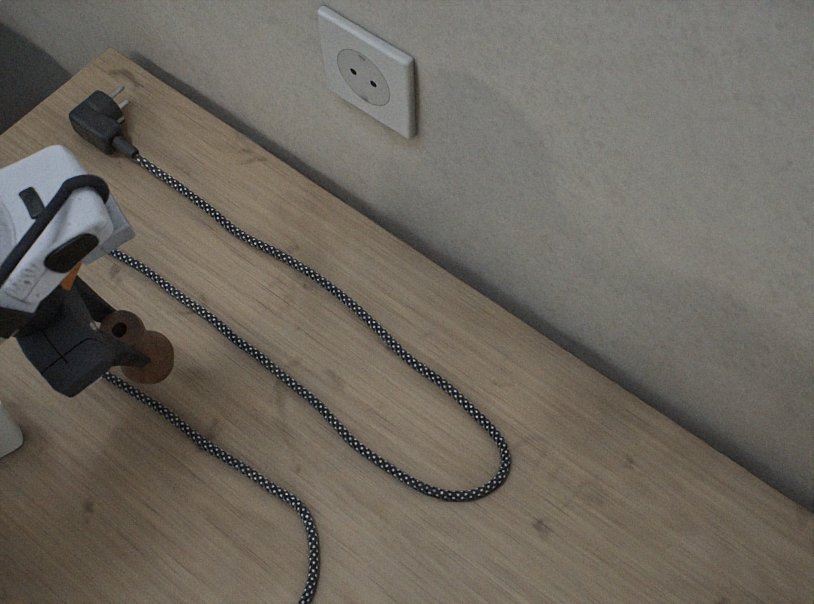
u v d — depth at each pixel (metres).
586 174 0.784
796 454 0.856
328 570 0.854
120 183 1.037
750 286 0.751
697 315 0.814
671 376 0.895
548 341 0.945
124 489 0.890
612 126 0.730
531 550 0.858
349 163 1.000
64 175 0.681
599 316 0.904
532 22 0.710
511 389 0.924
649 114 0.699
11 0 1.254
